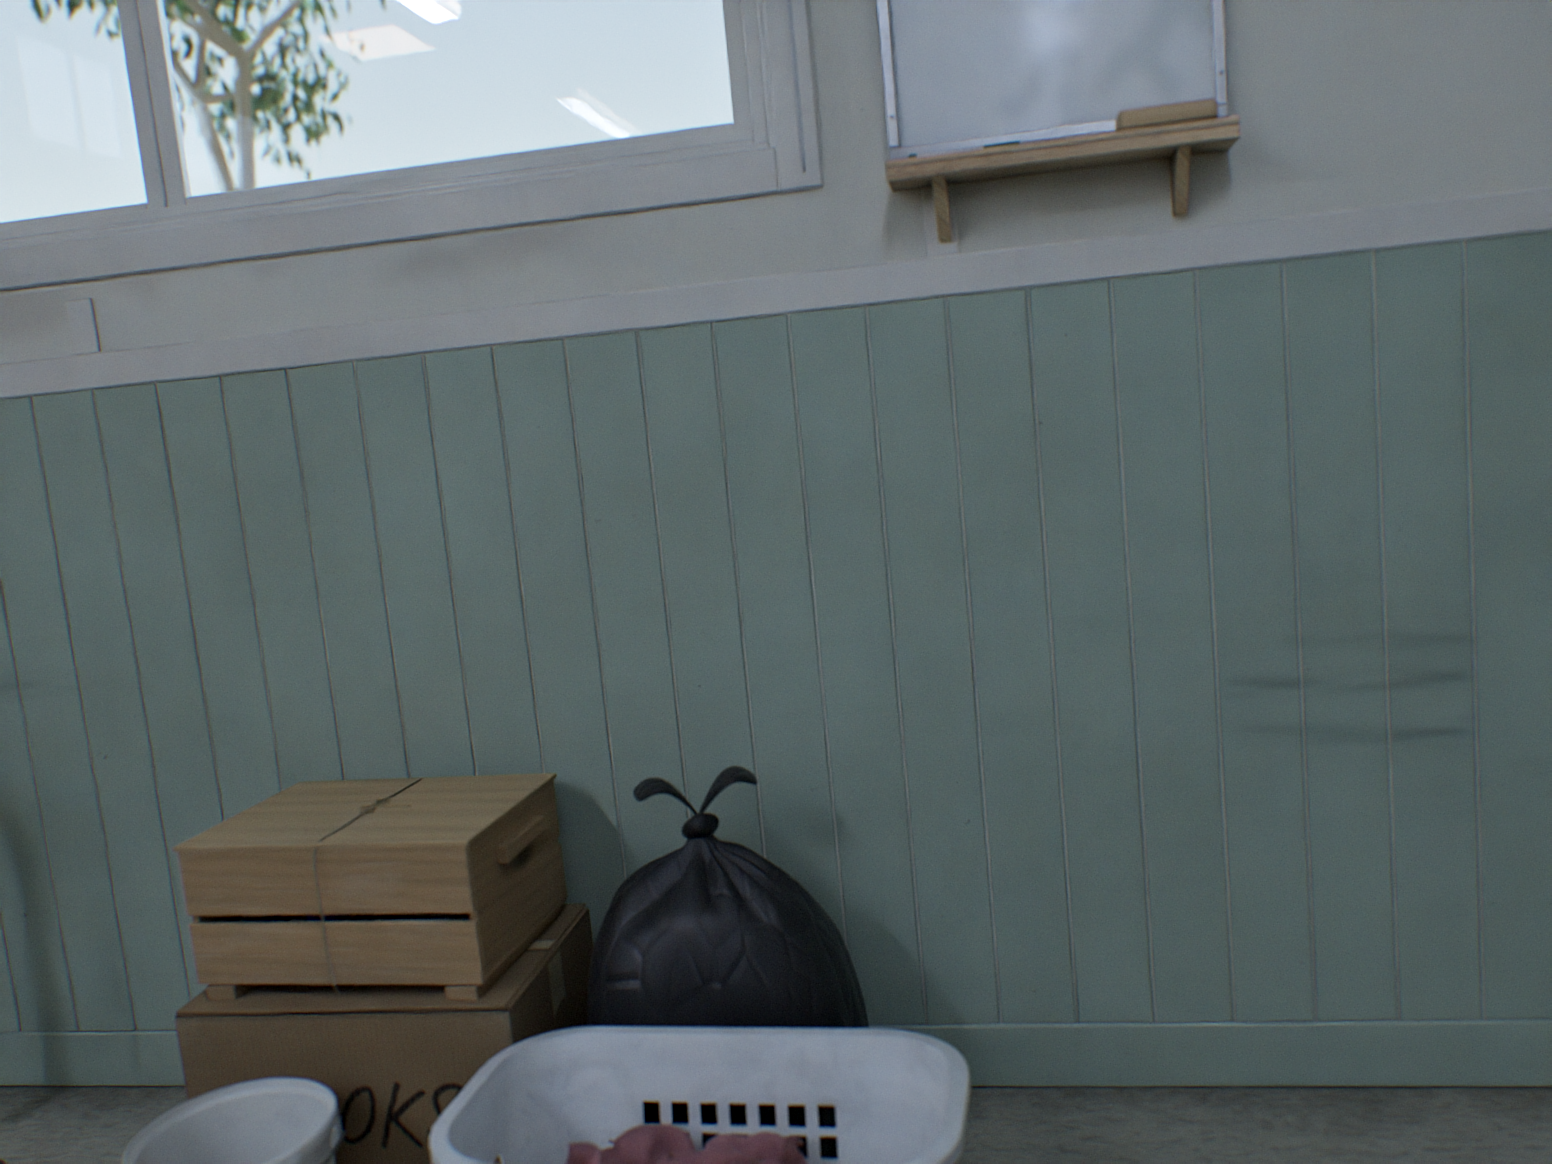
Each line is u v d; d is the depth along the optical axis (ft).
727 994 4.997
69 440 6.118
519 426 5.735
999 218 5.278
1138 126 4.925
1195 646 5.378
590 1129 4.940
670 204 5.475
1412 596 5.206
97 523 6.156
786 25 5.288
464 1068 5.039
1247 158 5.089
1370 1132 5.199
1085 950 5.643
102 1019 6.554
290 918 5.852
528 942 5.510
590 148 5.738
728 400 5.560
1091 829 5.562
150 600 6.167
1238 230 5.112
